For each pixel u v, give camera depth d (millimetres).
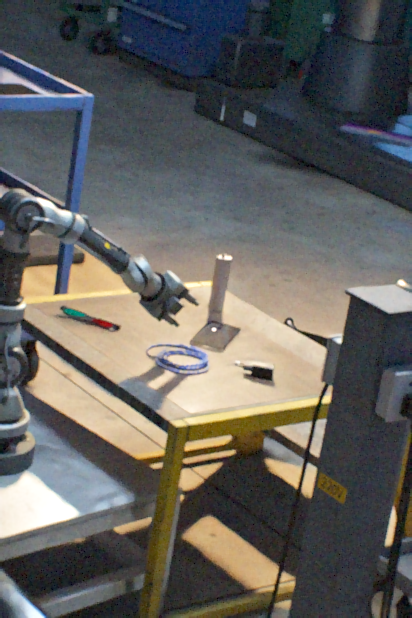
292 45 8922
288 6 8845
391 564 2888
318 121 7354
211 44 8459
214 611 3417
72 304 3706
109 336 3551
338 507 2709
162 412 3206
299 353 3640
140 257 3425
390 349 2605
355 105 7794
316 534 2760
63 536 3112
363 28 7763
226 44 7907
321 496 2742
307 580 2790
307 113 7621
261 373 3451
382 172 6999
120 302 3769
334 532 2723
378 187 7026
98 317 3614
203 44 8427
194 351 3544
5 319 3156
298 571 2807
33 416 3520
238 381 3421
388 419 2608
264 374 3451
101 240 3235
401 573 3380
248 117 7691
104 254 3240
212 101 7902
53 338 3491
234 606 3450
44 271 5142
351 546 2725
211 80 7994
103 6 8876
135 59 8852
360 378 2639
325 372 2723
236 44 7845
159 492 3219
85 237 3203
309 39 8981
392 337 2597
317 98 7872
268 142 7590
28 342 4469
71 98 4187
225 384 3394
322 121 7367
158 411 3208
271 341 3682
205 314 3783
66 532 3114
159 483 3216
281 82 8222
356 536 2724
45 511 3115
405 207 6907
